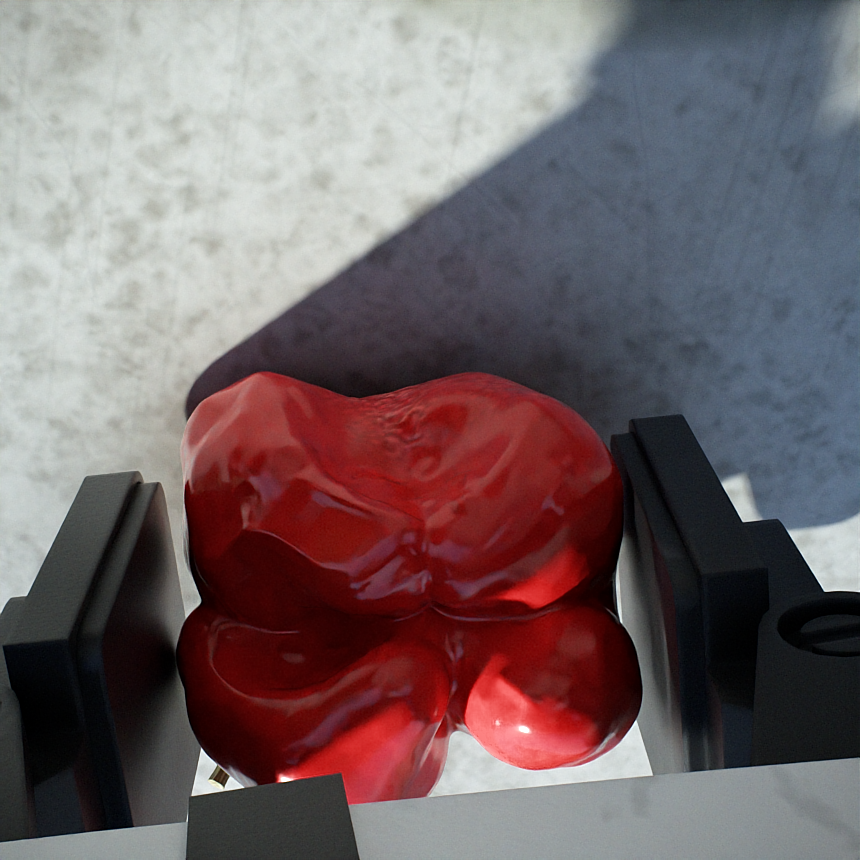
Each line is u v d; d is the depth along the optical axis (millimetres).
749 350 166
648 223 158
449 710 147
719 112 153
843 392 169
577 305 162
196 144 152
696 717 127
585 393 167
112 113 150
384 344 163
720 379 167
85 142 151
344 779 137
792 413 170
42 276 157
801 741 103
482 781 192
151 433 167
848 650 115
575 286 161
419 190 155
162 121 150
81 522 146
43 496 170
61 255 156
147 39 147
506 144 153
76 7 145
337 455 150
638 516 142
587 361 165
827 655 115
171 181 153
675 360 166
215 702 145
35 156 151
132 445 167
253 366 164
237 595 150
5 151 151
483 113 152
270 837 84
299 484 143
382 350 163
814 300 163
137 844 87
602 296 162
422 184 155
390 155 153
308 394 154
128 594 138
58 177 153
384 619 144
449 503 141
